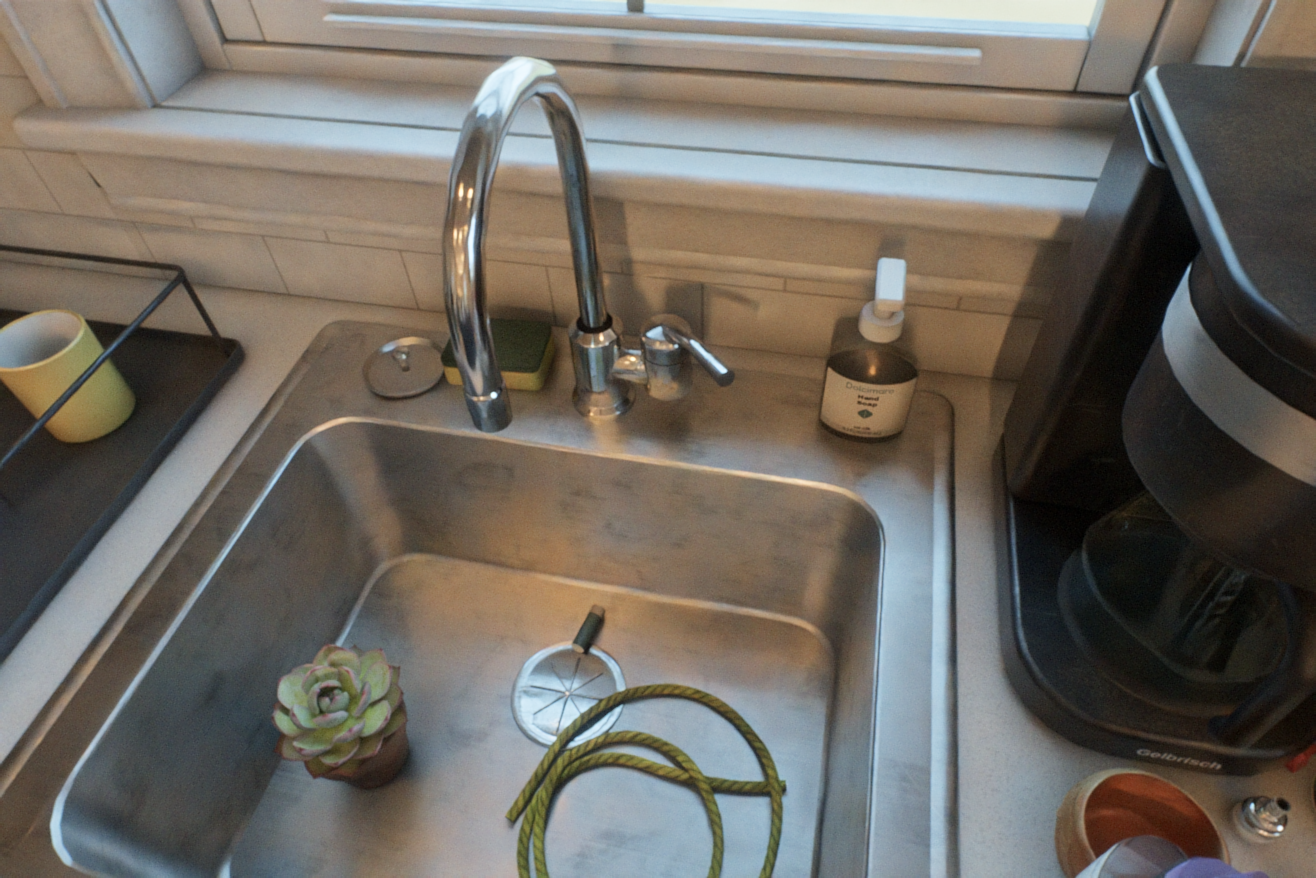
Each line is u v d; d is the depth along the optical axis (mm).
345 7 745
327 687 686
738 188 645
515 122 717
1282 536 377
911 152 660
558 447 744
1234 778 534
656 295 794
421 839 717
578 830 718
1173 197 435
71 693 601
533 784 736
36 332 748
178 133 729
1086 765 543
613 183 664
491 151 435
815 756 752
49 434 773
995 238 665
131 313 895
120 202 852
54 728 584
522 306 843
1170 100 436
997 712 569
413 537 895
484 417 496
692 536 789
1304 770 536
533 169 673
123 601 649
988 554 653
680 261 754
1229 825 516
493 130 437
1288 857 503
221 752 699
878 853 510
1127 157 467
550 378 800
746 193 645
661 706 789
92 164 816
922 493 692
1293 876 496
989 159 649
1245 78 448
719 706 778
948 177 634
